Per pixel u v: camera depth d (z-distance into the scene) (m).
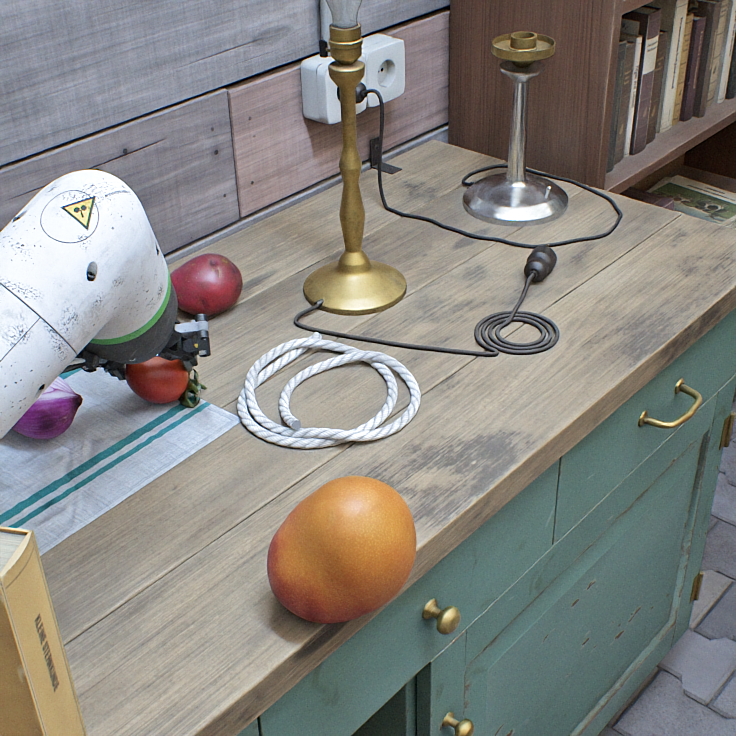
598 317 1.289
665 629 1.740
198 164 1.413
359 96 1.486
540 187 1.533
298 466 1.069
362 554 0.808
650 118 1.806
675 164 2.486
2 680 0.694
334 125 1.587
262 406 1.155
